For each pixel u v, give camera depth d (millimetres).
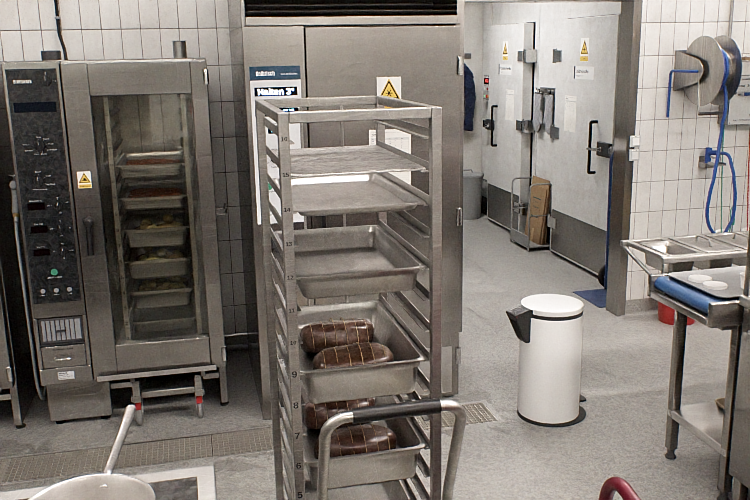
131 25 4506
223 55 4654
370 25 3885
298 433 1978
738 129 5529
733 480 3489
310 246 2434
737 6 5320
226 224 4878
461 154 5110
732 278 3415
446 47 3923
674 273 3459
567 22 6741
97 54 4500
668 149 5441
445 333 4267
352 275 1960
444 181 4075
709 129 5480
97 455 3836
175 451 3842
